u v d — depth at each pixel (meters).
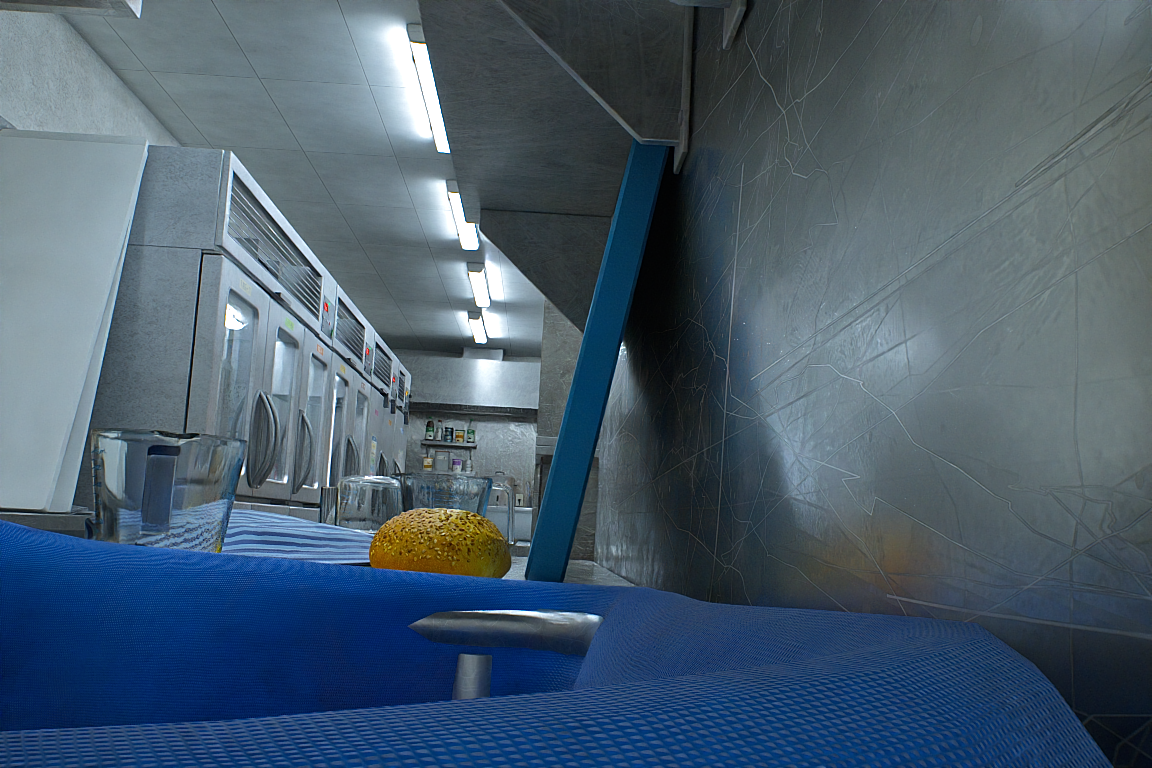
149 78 4.759
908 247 0.209
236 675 0.412
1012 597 0.155
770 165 0.348
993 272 0.169
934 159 0.198
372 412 6.781
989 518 0.165
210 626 0.417
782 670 0.082
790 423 0.299
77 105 4.374
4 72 3.784
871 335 0.230
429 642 0.436
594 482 2.089
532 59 0.798
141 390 3.426
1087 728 0.133
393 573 0.444
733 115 0.427
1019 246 0.160
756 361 0.352
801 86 0.310
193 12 4.105
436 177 5.903
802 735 0.072
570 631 0.425
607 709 0.072
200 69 4.632
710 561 0.420
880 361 0.222
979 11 0.180
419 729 0.068
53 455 2.963
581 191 1.101
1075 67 0.146
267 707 0.415
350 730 0.068
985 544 0.166
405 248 7.471
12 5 2.653
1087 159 0.141
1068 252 0.145
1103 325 0.134
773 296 0.331
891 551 0.209
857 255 0.243
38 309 3.170
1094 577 0.133
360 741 0.066
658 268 0.684
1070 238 0.144
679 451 0.531
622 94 0.574
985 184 0.174
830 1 0.282
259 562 0.439
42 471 2.941
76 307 3.179
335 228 7.055
